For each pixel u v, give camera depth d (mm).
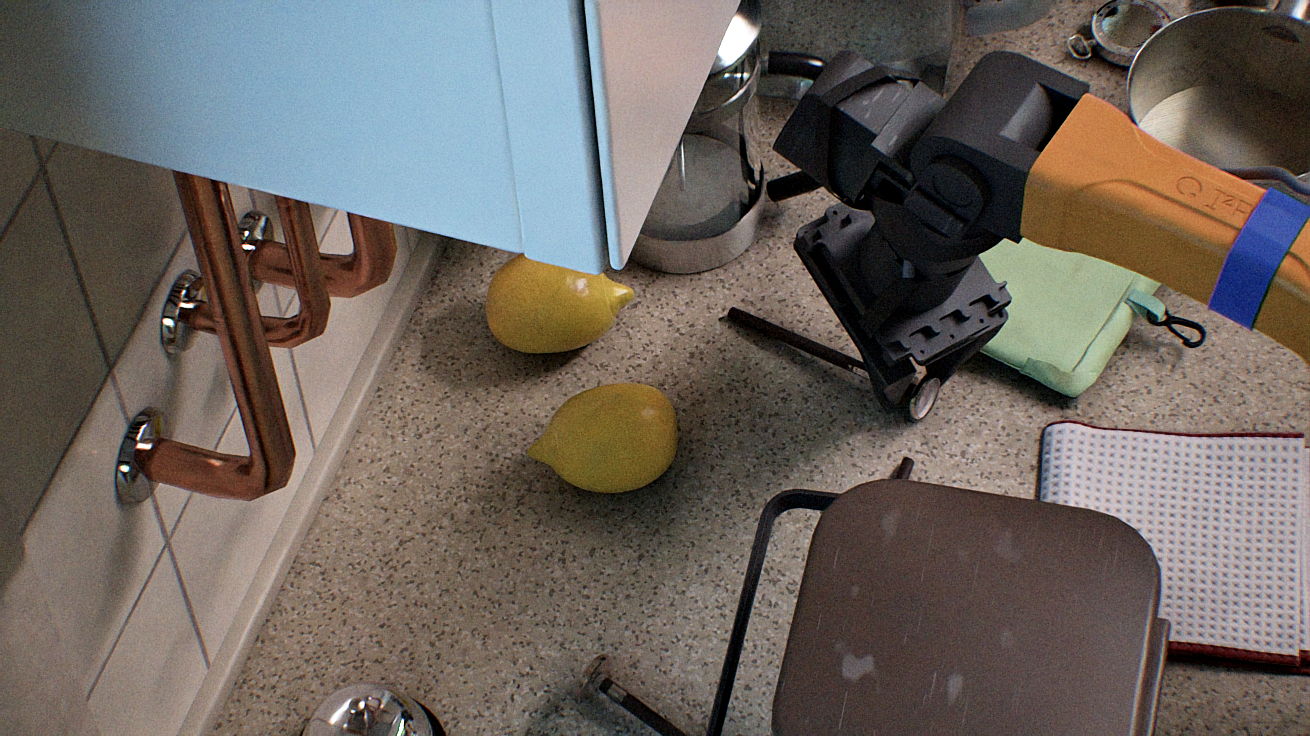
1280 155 1843
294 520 1711
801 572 1688
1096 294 1767
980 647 1445
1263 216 1453
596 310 1751
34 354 1346
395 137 1103
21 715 1410
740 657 1658
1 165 1271
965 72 1899
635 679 1653
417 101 1081
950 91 1891
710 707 1640
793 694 1434
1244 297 1463
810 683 1438
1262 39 1846
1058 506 1490
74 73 1138
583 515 1717
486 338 1795
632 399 1691
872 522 1489
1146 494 1701
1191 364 1759
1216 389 1748
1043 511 1488
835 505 1496
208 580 1621
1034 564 1471
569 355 1784
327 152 1125
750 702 1641
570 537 1709
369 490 1735
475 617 1681
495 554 1705
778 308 1797
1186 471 1709
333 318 1711
